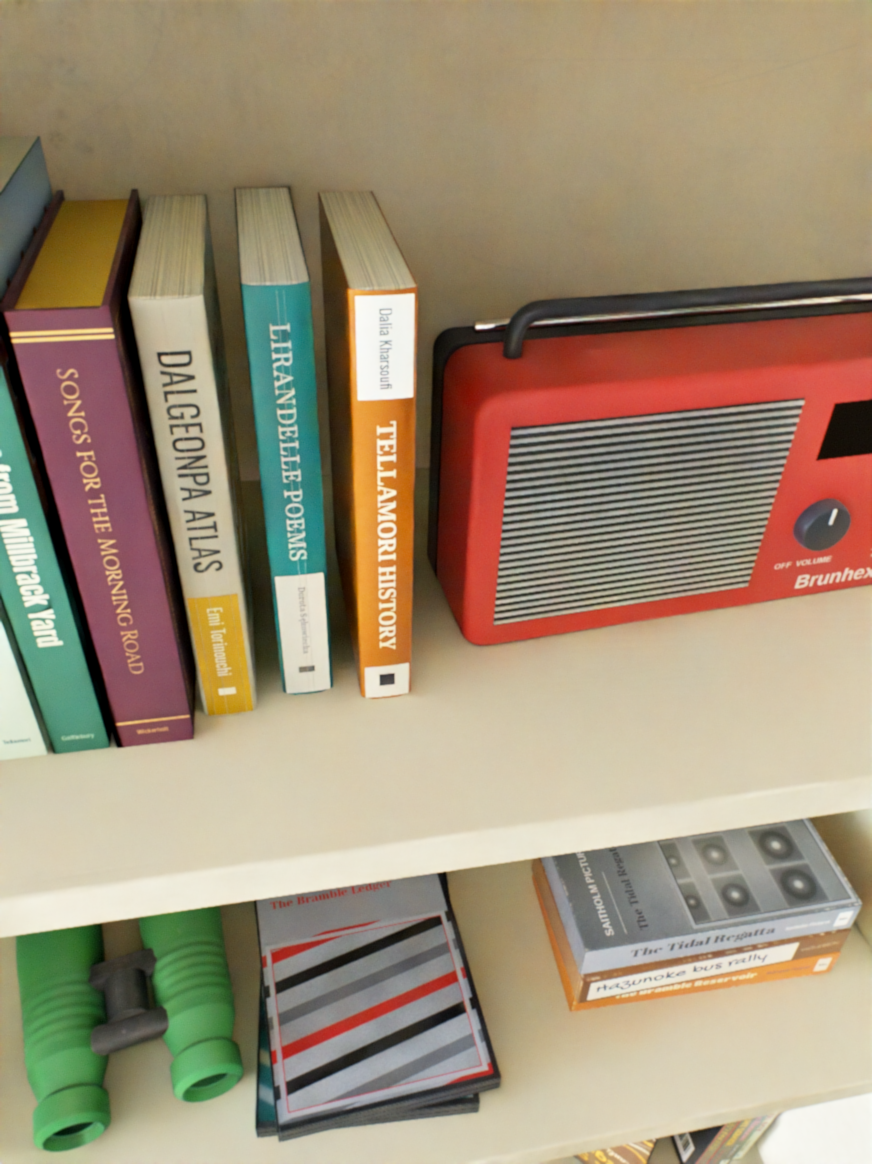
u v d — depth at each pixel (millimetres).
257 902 633
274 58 420
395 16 419
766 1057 588
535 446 354
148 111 424
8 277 279
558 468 364
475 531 373
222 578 335
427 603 441
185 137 433
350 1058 552
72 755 359
